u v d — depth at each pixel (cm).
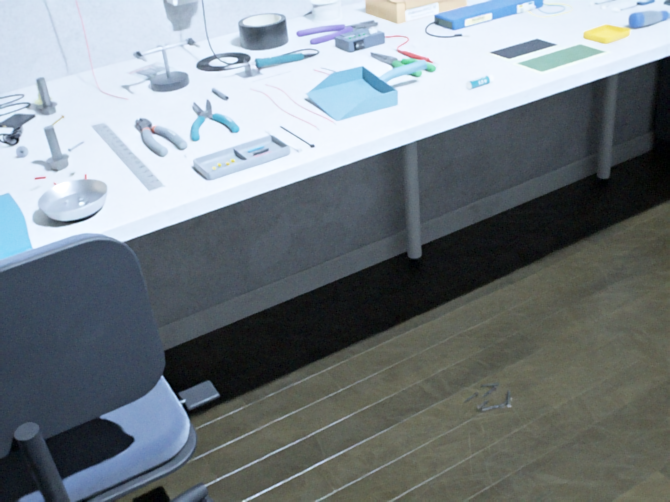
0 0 142.5
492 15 158.9
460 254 220.3
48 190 103.0
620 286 200.3
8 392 82.9
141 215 99.9
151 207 101.6
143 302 87.1
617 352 178.6
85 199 103.7
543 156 239.0
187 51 160.5
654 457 150.9
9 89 150.2
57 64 153.0
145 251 181.2
